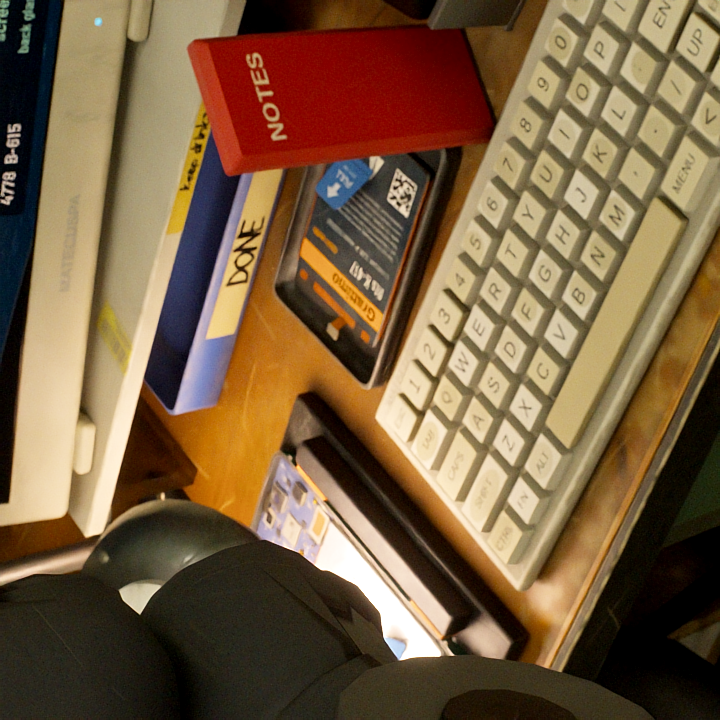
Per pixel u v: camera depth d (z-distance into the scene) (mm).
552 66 670
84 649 88
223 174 869
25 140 762
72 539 1057
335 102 666
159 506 762
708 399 668
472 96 713
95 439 861
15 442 837
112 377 839
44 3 734
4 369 813
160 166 778
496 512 737
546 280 688
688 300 654
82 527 886
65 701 86
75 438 858
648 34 626
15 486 849
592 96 653
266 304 863
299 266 824
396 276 772
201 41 638
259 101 644
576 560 723
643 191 641
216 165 873
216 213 879
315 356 839
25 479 850
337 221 797
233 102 636
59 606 89
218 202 876
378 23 766
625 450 692
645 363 667
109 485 871
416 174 751
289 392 859
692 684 1093
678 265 642
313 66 665
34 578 94
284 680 92
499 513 739
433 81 702
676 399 667
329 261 806
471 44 723
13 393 822
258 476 891
